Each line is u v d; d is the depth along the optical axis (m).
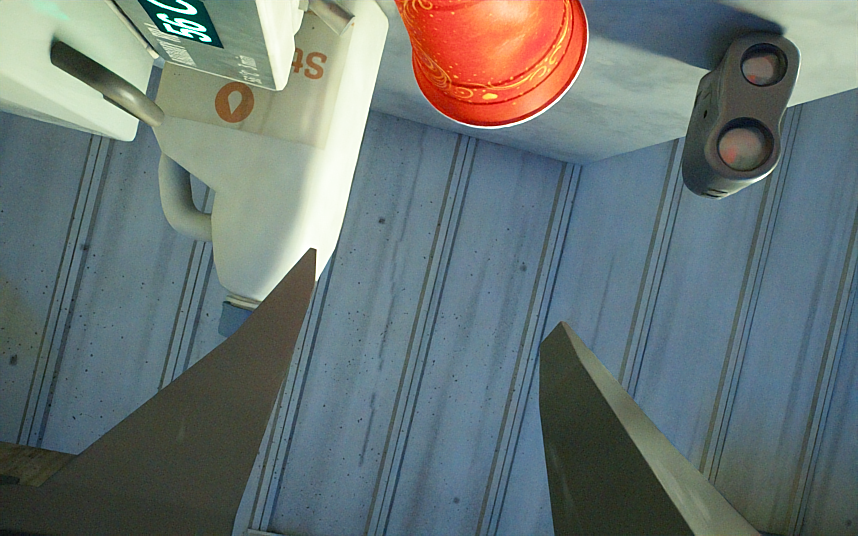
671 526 0.127
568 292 0.836
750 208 0.868
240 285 0.426
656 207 0.850
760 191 0.869
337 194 0.441
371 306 0.803
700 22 0.361
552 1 0.287
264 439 0.789
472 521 0.826
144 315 0.767
